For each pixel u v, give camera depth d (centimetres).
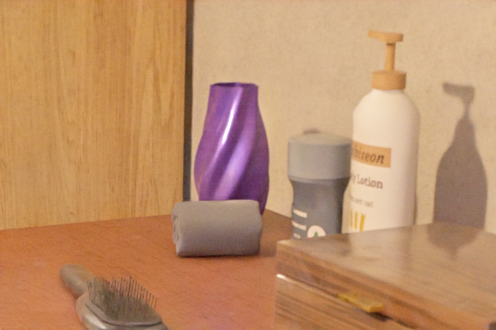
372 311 103.9
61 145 181.6
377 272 106.8
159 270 141.5
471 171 136.7
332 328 110.8
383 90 130.2
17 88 177.2
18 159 179.7
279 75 167.1
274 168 170.6
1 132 177.9
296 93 164.1
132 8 180.5
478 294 100.8
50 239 154.3
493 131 133.0
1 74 175.9
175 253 148.3
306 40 160.9
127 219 164.0
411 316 101.6
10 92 177.0
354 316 107.9
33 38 176.3
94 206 185.7
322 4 157.0
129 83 183.1
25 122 178.8
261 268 142.3
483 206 135.6
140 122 185.2
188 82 188.5
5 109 177.3
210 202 146.2
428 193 143.3
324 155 138.3
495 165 133.3
